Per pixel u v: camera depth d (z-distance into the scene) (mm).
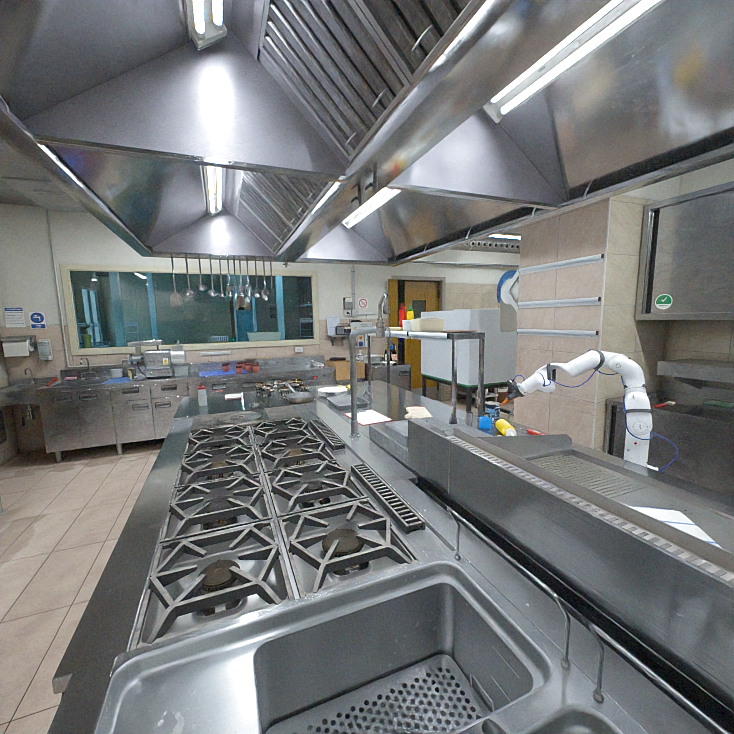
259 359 5181
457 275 6463
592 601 803
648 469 1494
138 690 691
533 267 3155
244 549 1165
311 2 973
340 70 1118
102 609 858
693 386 2713
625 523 831
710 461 2204
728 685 586
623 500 1258
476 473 1152
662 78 1250
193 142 1277
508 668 769
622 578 736
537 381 1934
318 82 1212
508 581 900
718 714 602
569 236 2840
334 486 1409
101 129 1177
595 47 1265
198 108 1271
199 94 1267
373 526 1142
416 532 1139
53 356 4412
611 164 1625
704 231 2357
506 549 1048
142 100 1208
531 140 1726
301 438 1984
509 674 767
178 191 2332
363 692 879
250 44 1270
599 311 2659
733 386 2591
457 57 801
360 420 2361
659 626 677
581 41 1258
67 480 3589
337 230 3654
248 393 3347
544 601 835
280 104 1368
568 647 671
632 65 1261
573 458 1700
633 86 1315
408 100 994
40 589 2113
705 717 443
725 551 679
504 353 4249
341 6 923
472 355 4084
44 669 1620
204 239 3214
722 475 2155
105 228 4459
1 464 4029
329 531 1255
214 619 892
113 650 749
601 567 777
